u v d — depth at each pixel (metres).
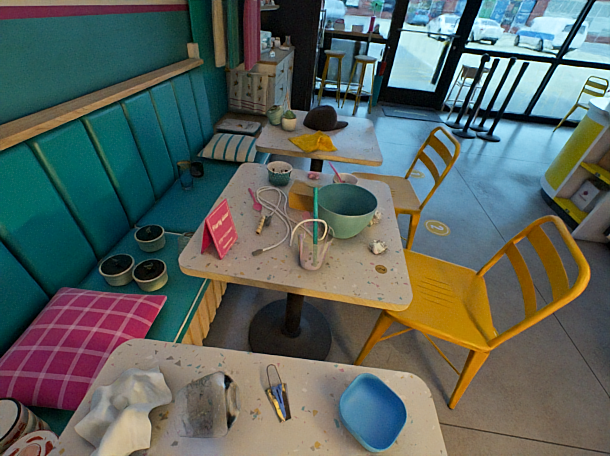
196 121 1.785
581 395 1.309
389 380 0.554
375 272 0.776
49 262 0.902
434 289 1.153
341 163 2.980
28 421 0.613
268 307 1.508
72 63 1.011
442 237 2.143
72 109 0.939
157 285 1.004
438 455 0.467
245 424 0.478
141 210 1.335
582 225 2.202
